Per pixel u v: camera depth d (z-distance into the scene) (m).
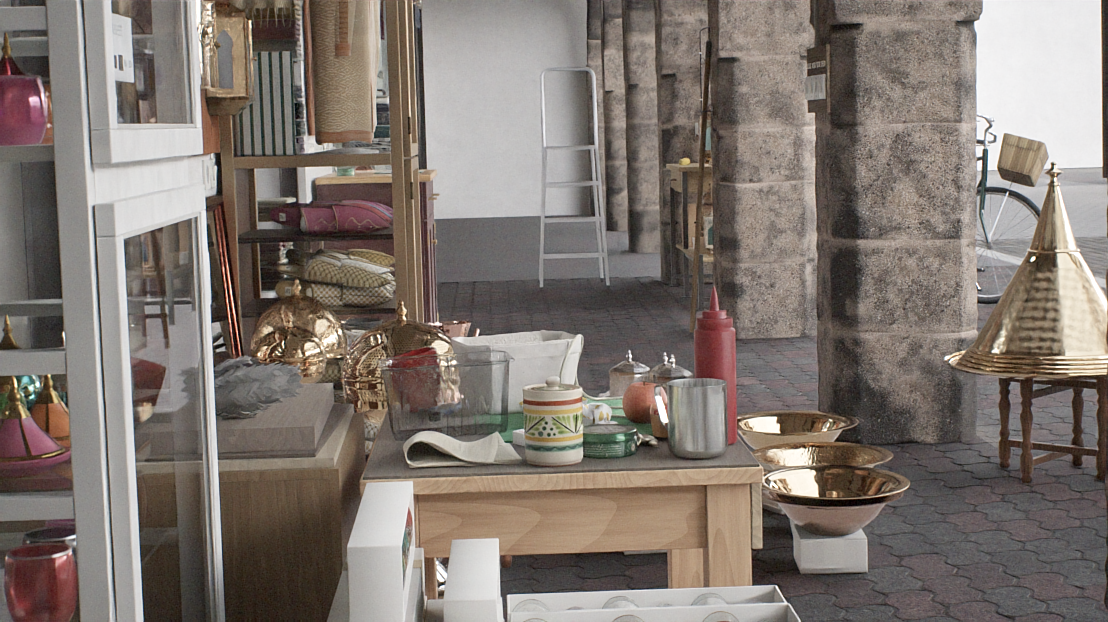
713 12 8.890
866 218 5.873
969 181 5.909
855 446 4.838
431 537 2.271
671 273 11.770
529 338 2.776
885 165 5.856
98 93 1.567
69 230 1.567
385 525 1.974
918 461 5.668
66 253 1.569
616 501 2.275
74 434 1.586
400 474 2.245
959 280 5.903
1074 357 5.129
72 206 1.565
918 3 5.795
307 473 2.230
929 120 5.846
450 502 2.267
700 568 2.790
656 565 4.430
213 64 4.730
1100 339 5.172
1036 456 5.341
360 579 1.883
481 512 2.270
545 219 11.680
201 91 4.779
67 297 1.573
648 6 14.522
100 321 1.597
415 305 5.179
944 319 5.919
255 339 4.902
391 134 5.121
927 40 5.816
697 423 2.275
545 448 2.261
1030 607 3.966
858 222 5.876
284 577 2.243
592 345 8.811
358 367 3.518
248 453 2.257
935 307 5.908
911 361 5.925
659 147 11.991
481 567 2.045
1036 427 6.204
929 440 5.957
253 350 4.999
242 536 2.235
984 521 4.807
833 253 5.951
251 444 2.266
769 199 8.822
